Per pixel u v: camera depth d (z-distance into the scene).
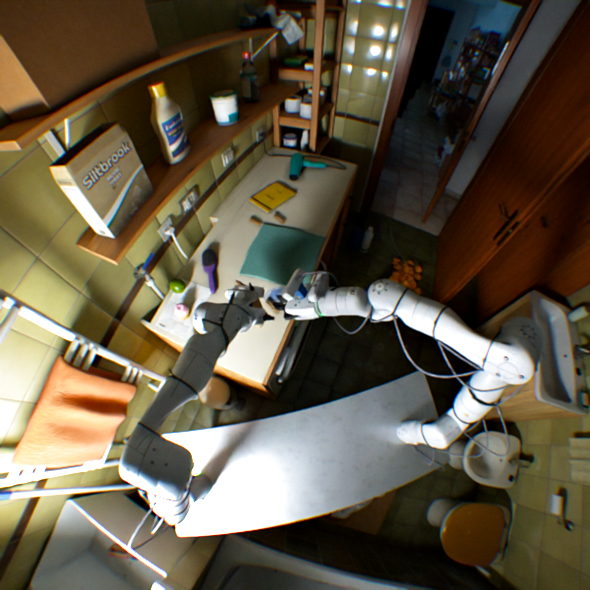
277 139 1.476
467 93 3.040
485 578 0.782
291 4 0.722
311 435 0.868
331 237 1.650
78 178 0.366
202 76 0.680
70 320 0.596
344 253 2.206
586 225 0.783
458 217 1.811
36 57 0.176
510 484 0.969
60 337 0.567
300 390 1.694
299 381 1.723
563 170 0.605
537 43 0.964
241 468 0.807
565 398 0.828
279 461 0.823
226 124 0.790
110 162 0.427
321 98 1.363
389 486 0.759
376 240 2.283
